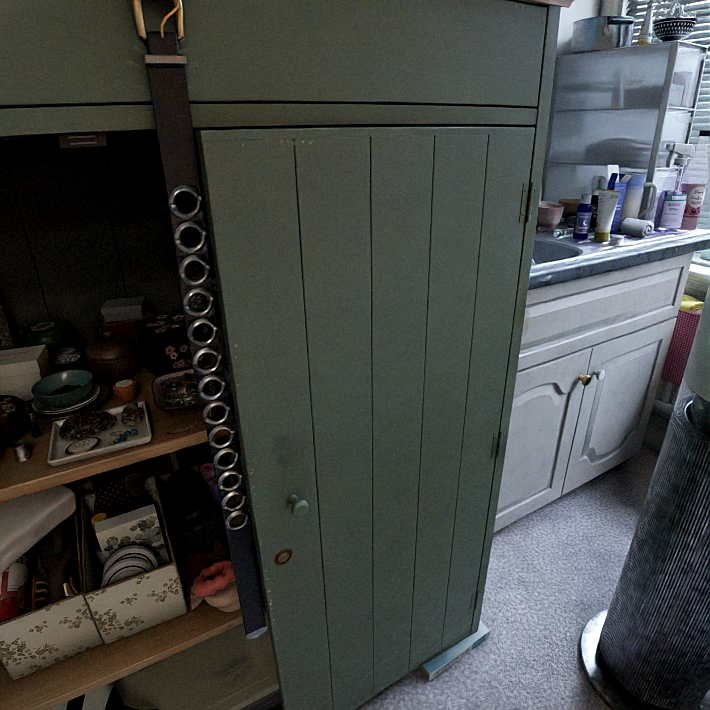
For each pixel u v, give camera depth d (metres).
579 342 1.270
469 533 0.978
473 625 1.149
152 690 0.898
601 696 1.033
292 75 0.494
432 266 0.665
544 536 1.488
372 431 0.714
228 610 0.801
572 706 1.026
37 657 0.699
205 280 0.515
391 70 0.546
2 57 0.374
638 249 1.256
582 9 1.625
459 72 0.590
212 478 1.061
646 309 1.397
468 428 0.846
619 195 1.375
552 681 1.079
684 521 0.820
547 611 1.248
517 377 1.187
